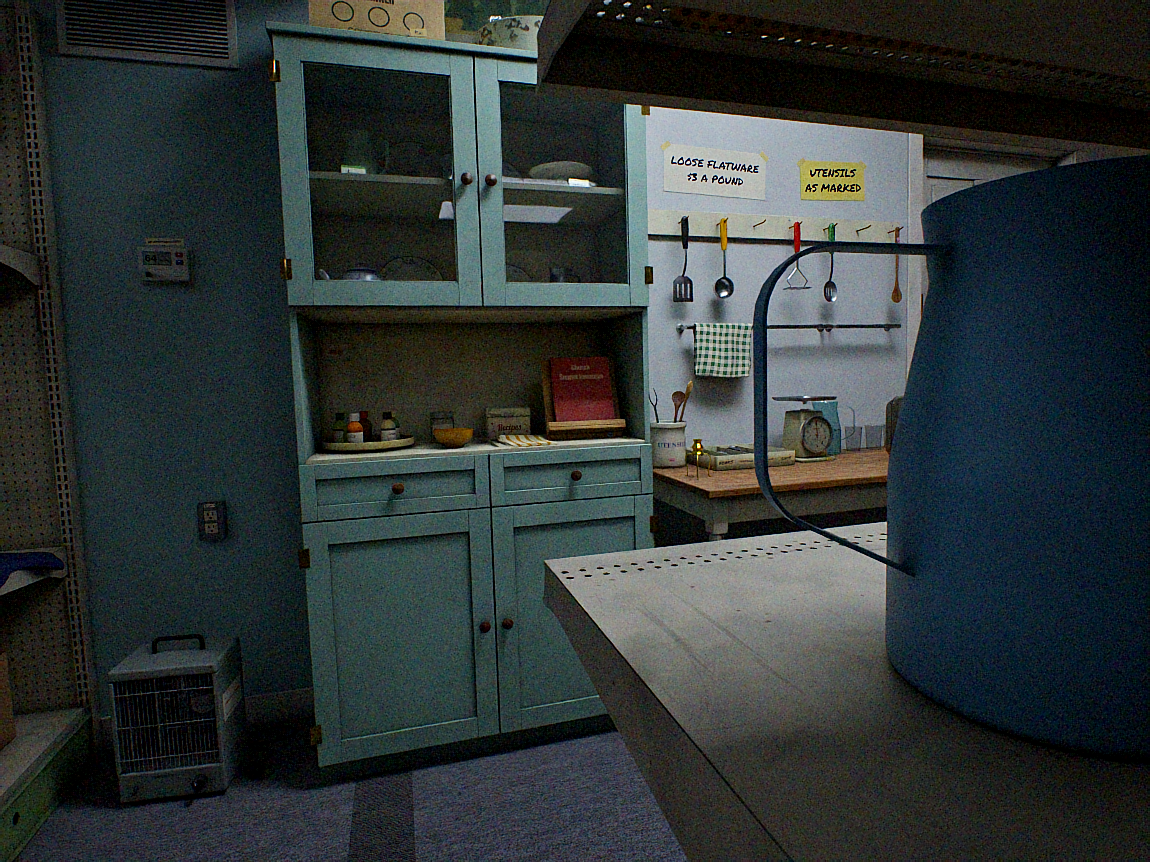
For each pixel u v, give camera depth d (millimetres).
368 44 1549
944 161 2677
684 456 2148
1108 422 200
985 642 222
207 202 1843
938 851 170
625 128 1752
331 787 1658
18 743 1607
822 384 2482
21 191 1672
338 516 1605
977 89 488
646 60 411
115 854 1432
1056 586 206
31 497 1726
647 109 1761
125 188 1783
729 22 391
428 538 1681
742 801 195
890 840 175
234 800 1614
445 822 1515
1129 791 191
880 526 523
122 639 1858
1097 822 178
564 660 1813
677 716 242
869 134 2465
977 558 223
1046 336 211
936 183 2686
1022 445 212
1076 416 204
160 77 1788
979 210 227
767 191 2356
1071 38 416
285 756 1802
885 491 1925
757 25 394
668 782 250
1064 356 207
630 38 404
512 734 1816
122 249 1791
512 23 1722
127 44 1749
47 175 1699
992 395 221
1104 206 203
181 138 1813
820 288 2449
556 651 1804
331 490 1604
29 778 1496
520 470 1738
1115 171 200
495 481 1713
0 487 1704
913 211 2532
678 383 2307
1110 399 200
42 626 1754
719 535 1763
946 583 233
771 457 2091
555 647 1802
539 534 1766
